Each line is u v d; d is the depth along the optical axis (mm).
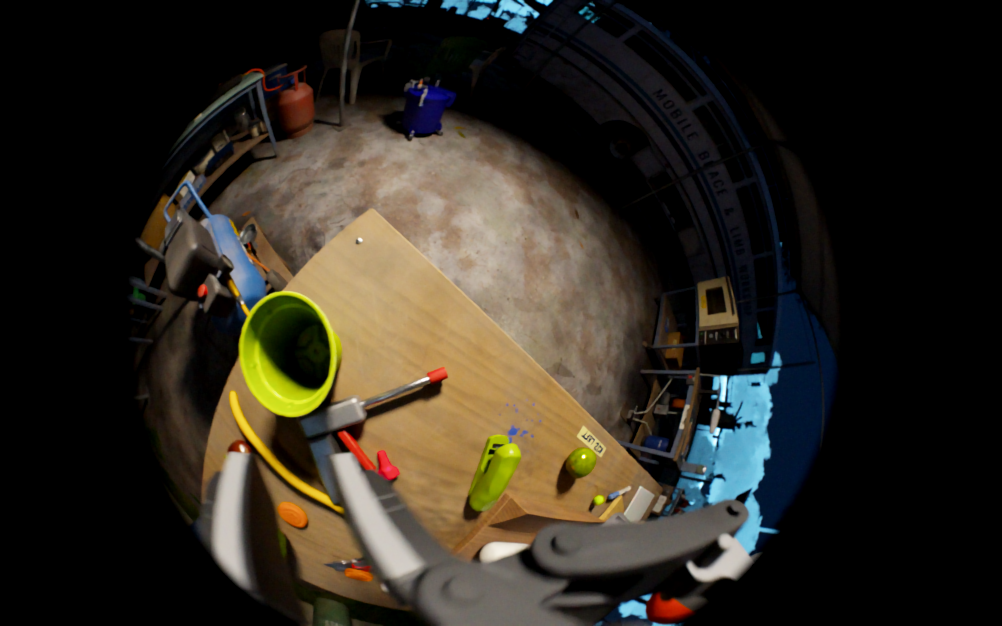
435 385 229
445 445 224
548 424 290
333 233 839
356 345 197
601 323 1608
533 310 1301
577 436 315
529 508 214
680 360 1875
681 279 3503
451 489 217
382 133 968
